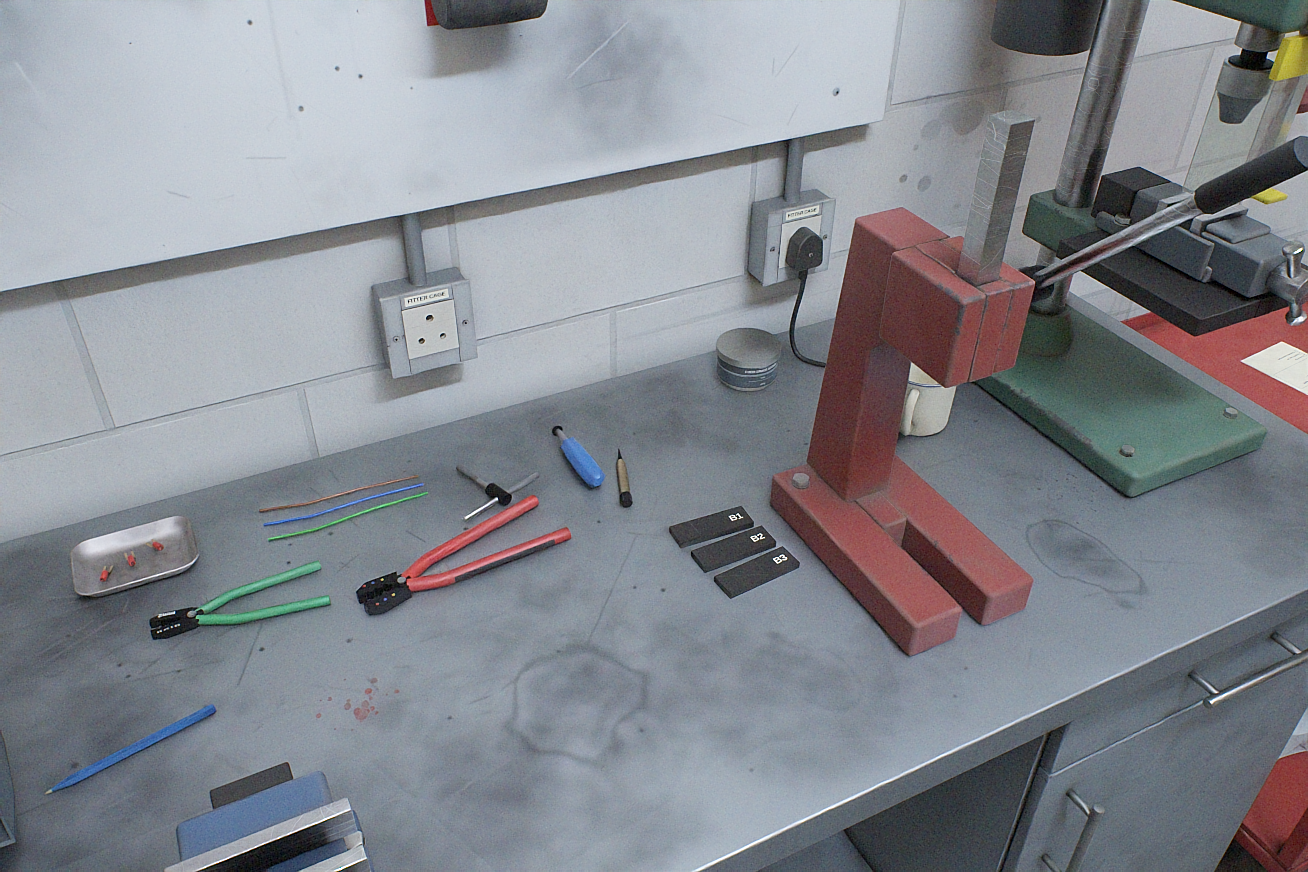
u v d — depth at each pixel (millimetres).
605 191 1295
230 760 961
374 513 1227
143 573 1145
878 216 1027
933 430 1343
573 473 1287
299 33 1014
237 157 1050
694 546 1186
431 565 1160
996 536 1202
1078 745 1172
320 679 1034
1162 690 1194
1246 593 1134
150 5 948
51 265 1027
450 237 1236
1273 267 1121
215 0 968
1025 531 1209
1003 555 1112
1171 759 1330
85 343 1115
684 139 1267
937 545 1125
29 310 1073
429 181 1152
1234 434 1298
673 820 915
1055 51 1280
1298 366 1662
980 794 1309
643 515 1227
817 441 1195
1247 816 1732
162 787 939
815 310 1563
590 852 890
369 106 1080
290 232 1114
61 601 1115
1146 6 1196
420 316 1221
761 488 1266
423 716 1000
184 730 987
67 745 973
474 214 1234
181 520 1194
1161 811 1415
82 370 1128
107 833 903
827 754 969
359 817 916
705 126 1270
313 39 1023
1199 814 1494
